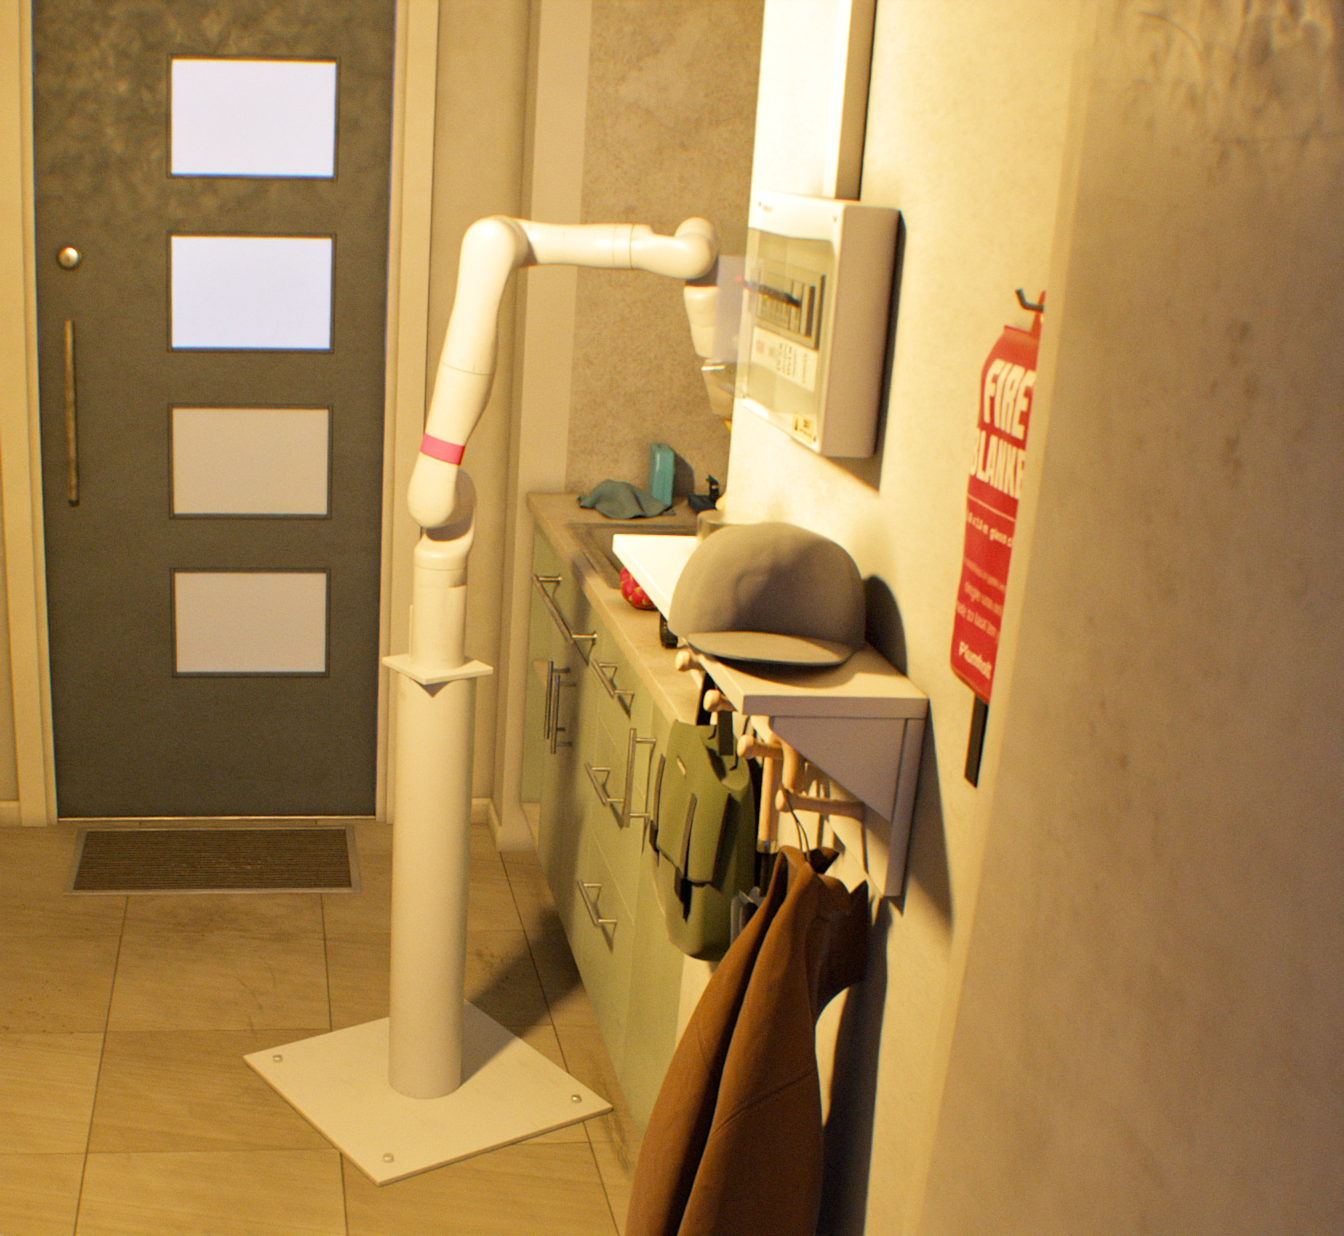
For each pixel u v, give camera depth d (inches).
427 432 111.11
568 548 139.96
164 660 171.78
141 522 165.72
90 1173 120.03
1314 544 28.60
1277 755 30.05
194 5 146.35
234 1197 118.40
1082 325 36.96
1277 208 28.98
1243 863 31.29
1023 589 43.55
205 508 166.59
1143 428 34.49
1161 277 33.34
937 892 60.10
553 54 144.04
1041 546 39.63
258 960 151.05
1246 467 30.65
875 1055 66.60
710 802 78.96
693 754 81.76
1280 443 29.47
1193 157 31.72
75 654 170.37
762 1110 67.79
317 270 158.39
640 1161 74.38
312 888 164.60
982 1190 43.71
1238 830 31.45
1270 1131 30.40
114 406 160.73
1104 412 36.17
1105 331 35.90
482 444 165.74
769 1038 67.02
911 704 60.45
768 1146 68.20
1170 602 33.74
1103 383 36.14
